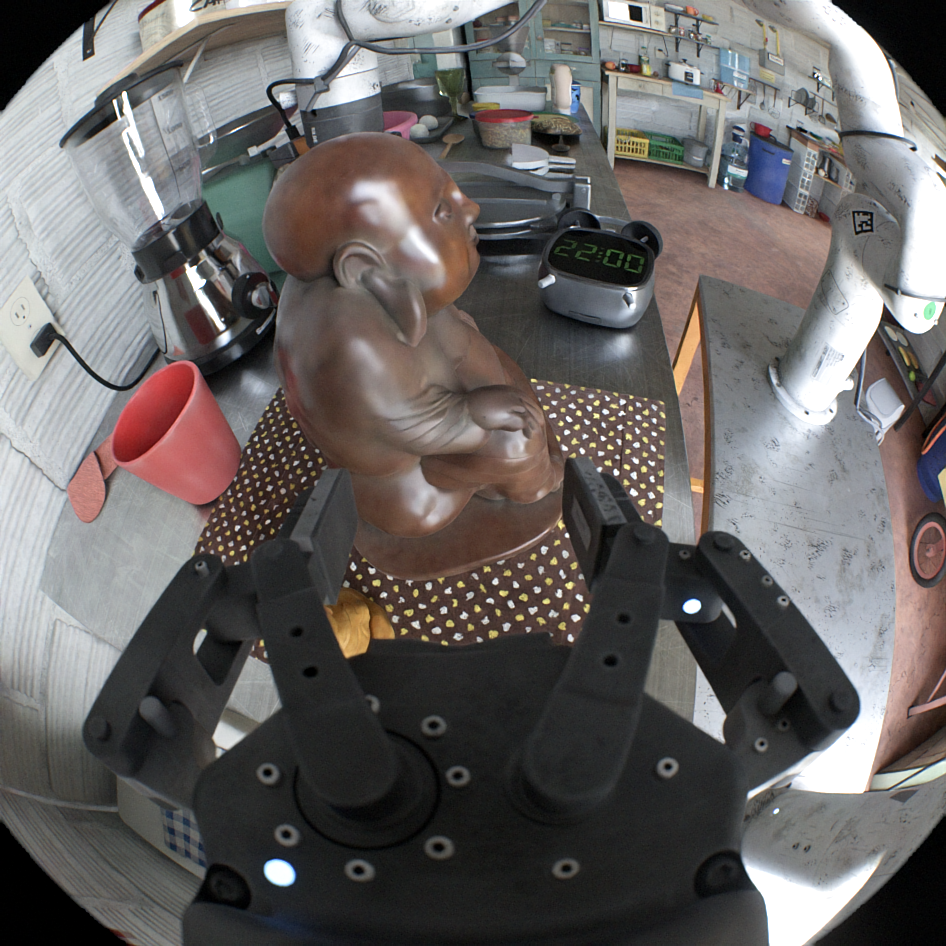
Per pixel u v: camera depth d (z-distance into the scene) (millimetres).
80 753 294
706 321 552
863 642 292
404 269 168
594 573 104
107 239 371
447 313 221
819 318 359
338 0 146
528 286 455
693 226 2061
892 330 1254
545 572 288
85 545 336
